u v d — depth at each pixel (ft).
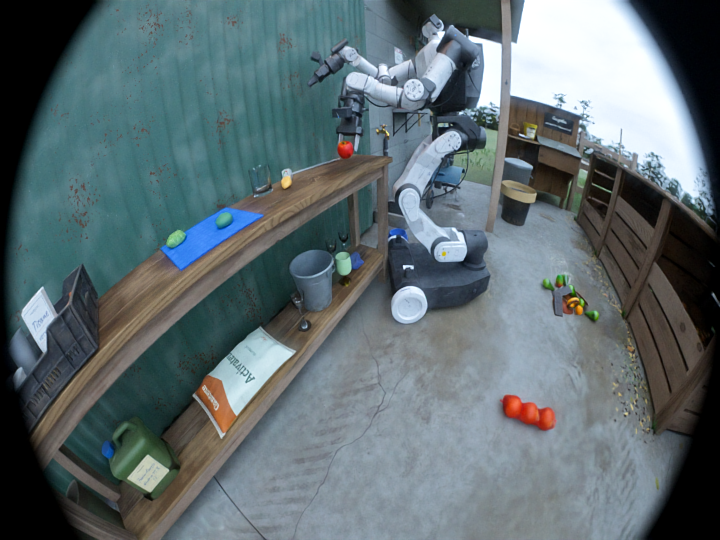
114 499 1.091
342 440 2.764
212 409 2.201
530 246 6.146
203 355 3.094
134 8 0.762
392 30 5.606
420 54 2.655
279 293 4.374
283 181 2.717
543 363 3.225
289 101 3.328
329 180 2.847
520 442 2.385
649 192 3.374
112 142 1.310
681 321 1.388
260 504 2.076
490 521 1.754
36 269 0.709
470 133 3.159
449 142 3.191
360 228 6.550
